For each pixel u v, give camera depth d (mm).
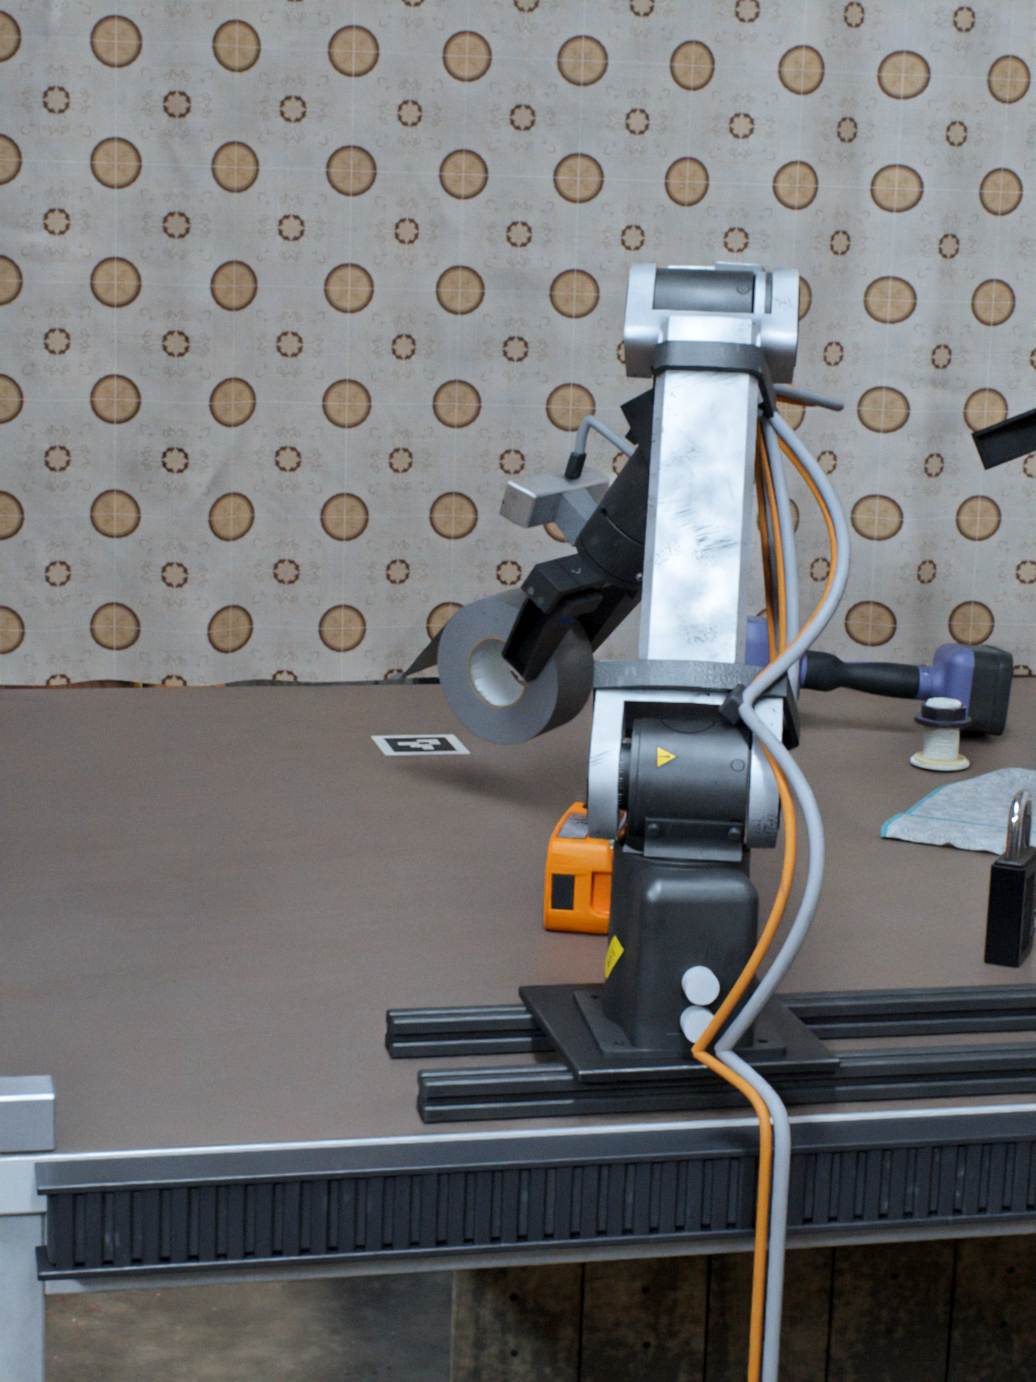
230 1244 1149
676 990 1220
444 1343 2959
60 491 2121
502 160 2149
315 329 2144
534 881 1615
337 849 1673
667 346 1316
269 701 2117
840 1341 2634
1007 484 2305
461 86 2133
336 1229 1162
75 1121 1192
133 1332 2960
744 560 1277
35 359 2094
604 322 2180
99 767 1872
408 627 2220
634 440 1664
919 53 2206
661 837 1234
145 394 2126
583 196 2160
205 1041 1305
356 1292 3084
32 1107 1149
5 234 2077
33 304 2086
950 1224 1226
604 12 2131
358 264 2137
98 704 2083
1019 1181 1231
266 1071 1265
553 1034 1254
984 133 2234
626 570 1689
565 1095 1219
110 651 2177
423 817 1762
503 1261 1224
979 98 2225
